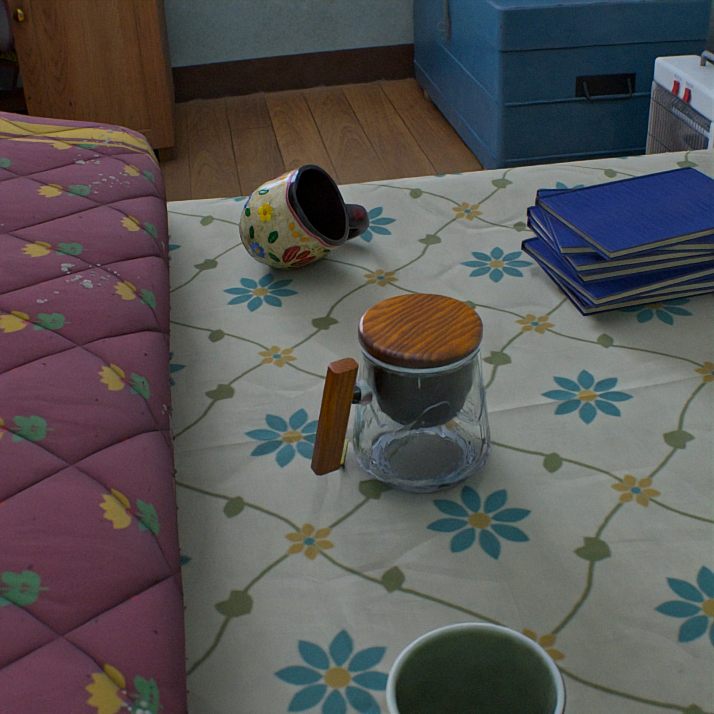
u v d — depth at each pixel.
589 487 0.697
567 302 0.919
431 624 0.597
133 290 0.744
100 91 2.476
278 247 0.946
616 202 0.929
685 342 0.851
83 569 0.481
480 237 1.042
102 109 2.502
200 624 0.604
